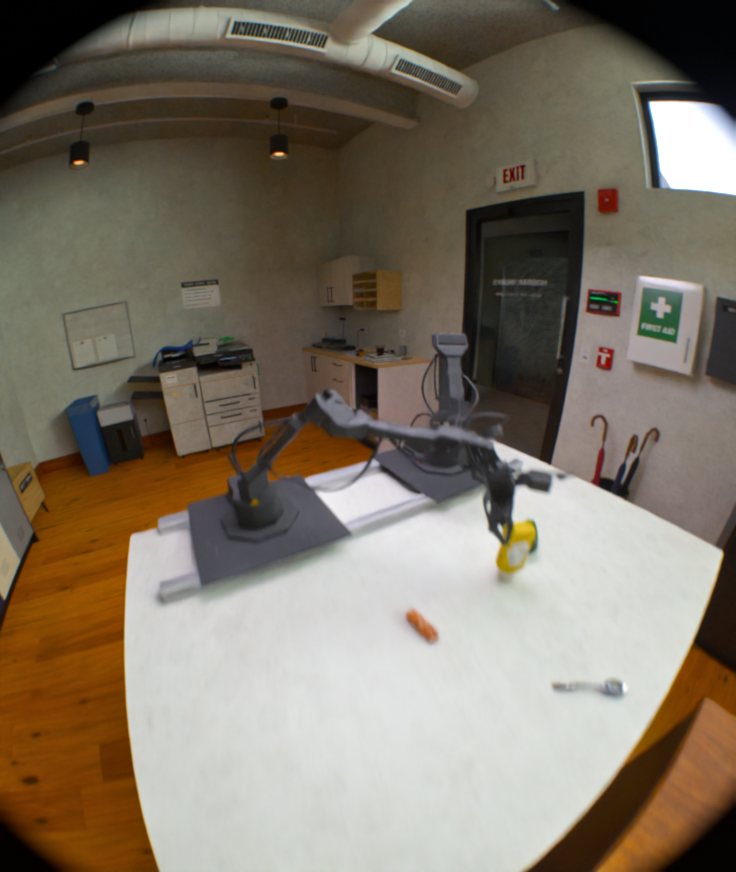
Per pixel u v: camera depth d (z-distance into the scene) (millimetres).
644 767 406
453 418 963
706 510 1300
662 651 470
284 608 661
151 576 728
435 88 1323
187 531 899
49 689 987
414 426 3240
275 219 3335
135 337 3092
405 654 559
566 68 1004
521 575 721
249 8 818
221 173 2812
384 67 1155
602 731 370
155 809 282
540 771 339
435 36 1197
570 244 1624
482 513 959
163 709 437
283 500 948
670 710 859
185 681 492
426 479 1063
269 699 478
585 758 338
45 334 2543
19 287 2194
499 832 270
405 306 3139
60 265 2366
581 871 219
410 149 2384
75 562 1787
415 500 975
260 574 752
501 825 278
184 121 2106
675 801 233
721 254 906
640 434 1595
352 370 3240
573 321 1783
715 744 285
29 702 890
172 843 241
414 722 441
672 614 542
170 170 2533
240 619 631
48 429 2881
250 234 3276
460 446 591
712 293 1028
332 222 3672
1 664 1001
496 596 671
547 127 1368
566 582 685
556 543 813
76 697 997
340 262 3335
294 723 441
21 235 1979
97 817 572
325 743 413
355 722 445
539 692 461
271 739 415
